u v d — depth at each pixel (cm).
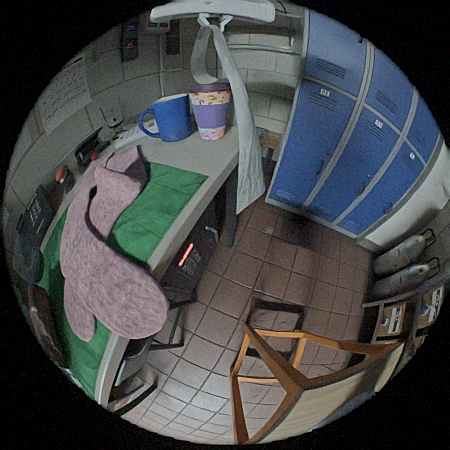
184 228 15.7
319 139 54.5
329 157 59.1
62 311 6.1
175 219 15.1
